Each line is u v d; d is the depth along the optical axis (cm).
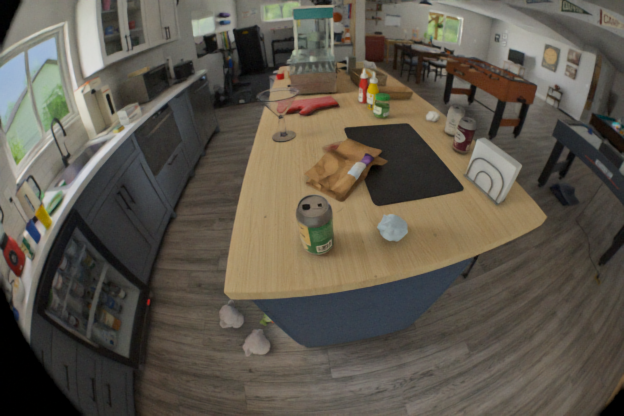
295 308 48.2
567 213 148.4
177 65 191.9
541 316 82.1
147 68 137.0
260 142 79.5
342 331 73.1
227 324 91.0
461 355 79.5
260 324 100.1
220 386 64.6
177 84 186.1
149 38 139.6
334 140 79.6
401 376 75.9
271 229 48.3
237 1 493.9
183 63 195.2
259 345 77.9
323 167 63.5
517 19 335.3
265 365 80.4
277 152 73.8
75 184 56.3
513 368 61.7
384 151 73.2
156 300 97.8
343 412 60.8
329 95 119.3
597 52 244.1
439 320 99.8
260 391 67.3
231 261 40.8
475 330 89.9
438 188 58.2
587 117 374.1
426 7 587.7
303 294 38.4
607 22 70.7
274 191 58.5
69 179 68.8
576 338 54.2
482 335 86.1
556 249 120.4
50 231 30.9
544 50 434.8
